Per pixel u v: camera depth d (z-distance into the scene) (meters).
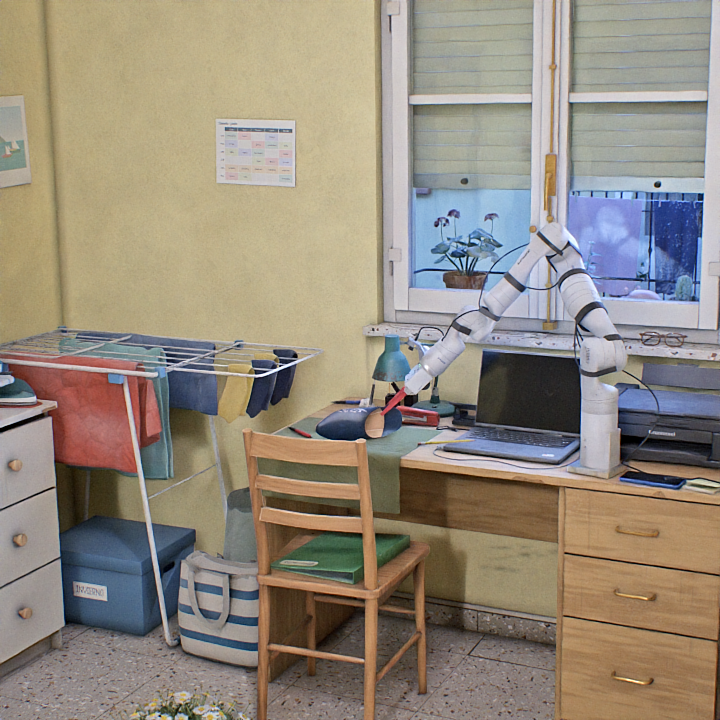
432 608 4.114
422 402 3.881
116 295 4.436
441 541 4.066
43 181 4.402
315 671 3.761
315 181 4.019
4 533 3.664
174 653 3.924
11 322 4.306
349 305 4.049
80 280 4.491
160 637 4.043
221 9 4.048
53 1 4.318
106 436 3.908
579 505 3.175
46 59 4.369
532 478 3.220
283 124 4.026
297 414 4.209
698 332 3.633
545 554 3.918
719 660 3.120
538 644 3.957
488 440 3.482
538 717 3.489
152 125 4.241
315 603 3.708
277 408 4.238
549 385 3.538
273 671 3.724
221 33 4.064
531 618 3.969
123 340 4.271
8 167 4.229
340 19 3.878
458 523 3.944
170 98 4.191
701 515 3.046
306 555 3.448
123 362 3.831
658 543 3.105
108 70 4.275
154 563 3.900
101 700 3.620
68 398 3.929
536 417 3.548
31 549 3.779
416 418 3.719
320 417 3.821
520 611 3.992
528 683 3.693
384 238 4.002
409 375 3.551
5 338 4.285
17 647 3.755
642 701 3.201
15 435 3.676
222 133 4.128
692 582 3.087
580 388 3.497
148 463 4.136
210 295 4.268
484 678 3.728
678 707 3.163
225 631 3.802
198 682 3.725
